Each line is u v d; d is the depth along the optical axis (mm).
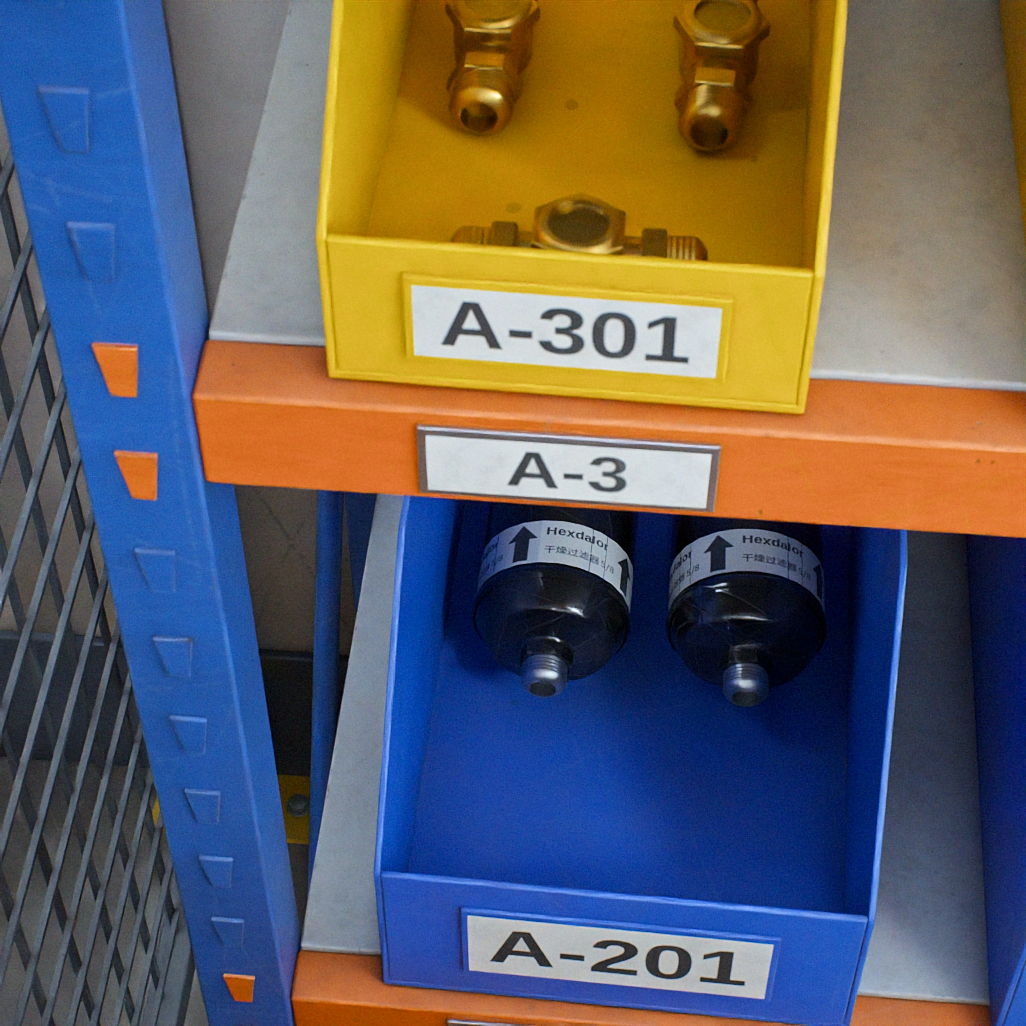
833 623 1140
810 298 659
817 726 1099
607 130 778
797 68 799
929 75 802
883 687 939
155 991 1483
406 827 1029
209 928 964
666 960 964
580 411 700
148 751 862
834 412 700
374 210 752
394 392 706
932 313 725
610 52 805
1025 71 762
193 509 745
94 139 624
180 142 667
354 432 712
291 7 829
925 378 707
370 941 1028
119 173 633
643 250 706
